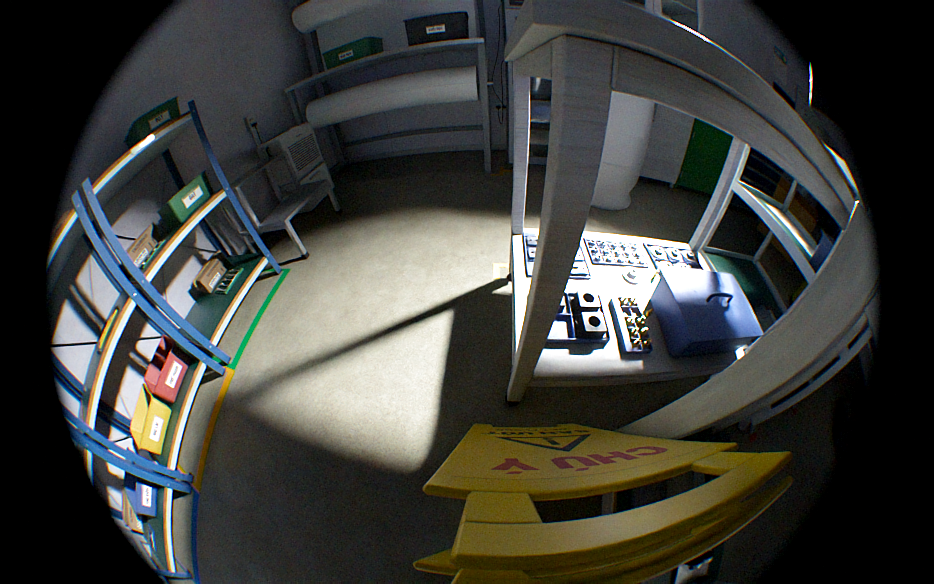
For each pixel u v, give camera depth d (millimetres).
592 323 507
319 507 446
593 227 1116
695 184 1339
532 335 336
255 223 968
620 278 608
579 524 72
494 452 247
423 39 925
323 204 1552
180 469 388
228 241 1063
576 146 142
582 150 143
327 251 1161
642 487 287
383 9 919
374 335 816
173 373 496
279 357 773
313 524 407
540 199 1308
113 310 276
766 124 60
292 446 562
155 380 462
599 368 457
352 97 1236
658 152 1264
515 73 377
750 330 333
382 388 691
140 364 444
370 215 1342
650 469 123
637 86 97
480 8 932
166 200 571
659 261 635
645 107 744
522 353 382
